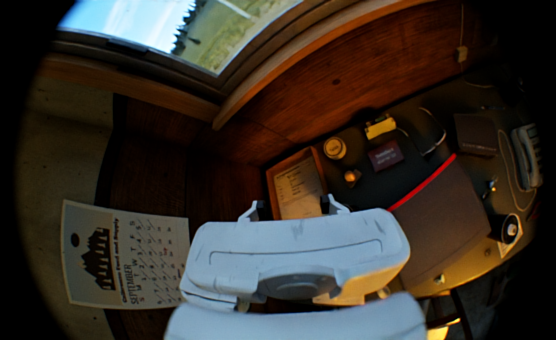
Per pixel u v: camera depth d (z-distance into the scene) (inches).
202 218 19.95
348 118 20.70
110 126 11.38
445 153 10.93
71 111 5.31
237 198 25.97
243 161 29.01
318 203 22.27
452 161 8.21
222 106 15.52
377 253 3.75
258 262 4.29
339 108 18.54
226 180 25.51
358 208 17.85
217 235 5.28
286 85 14.45
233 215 24.14
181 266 14.69
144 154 15.71
